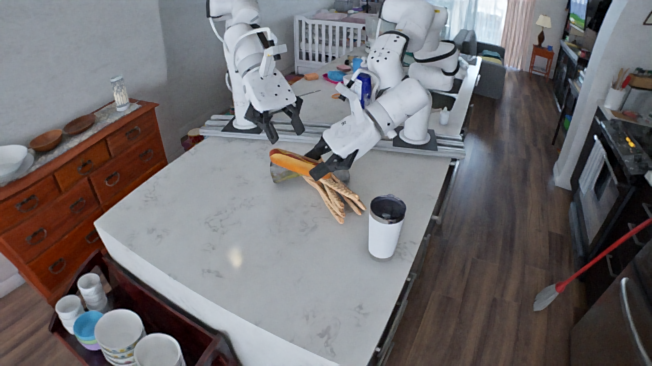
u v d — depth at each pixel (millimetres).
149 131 2086
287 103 758
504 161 3066
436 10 915
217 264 892
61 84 1738
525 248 2155
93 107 2029
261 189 1162
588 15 3334
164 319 985
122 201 1094
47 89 1662
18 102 1536
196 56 3215
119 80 1852
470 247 2186
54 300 1600
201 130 1459
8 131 1529
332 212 1055
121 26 2013
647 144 1551
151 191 1144
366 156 1335
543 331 1612
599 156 1792
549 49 4977
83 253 1767
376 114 723
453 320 1740
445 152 1327
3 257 1647
